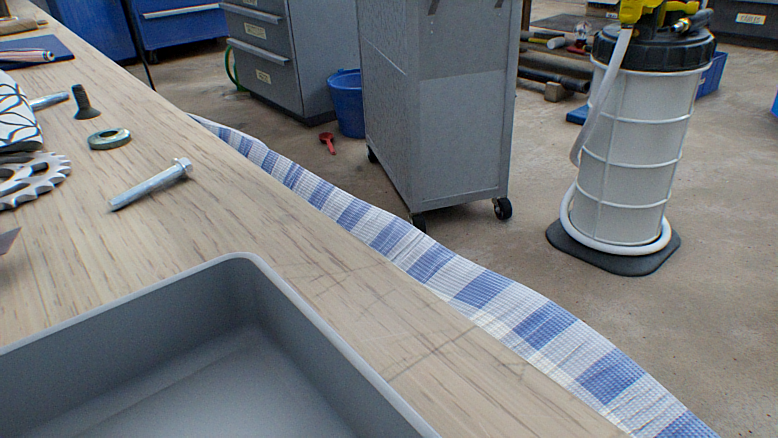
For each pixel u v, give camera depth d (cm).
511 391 13.5
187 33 364.9
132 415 13.1
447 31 136.8
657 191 138.7
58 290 18.1
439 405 13.2
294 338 13.1
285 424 12.6
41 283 18.4
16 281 18.6
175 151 28.0
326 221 21.1
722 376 113.6
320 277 18.0
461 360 14.5
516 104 264.3
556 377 19.0
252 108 278.6
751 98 255.2
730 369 115.1
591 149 141.2
